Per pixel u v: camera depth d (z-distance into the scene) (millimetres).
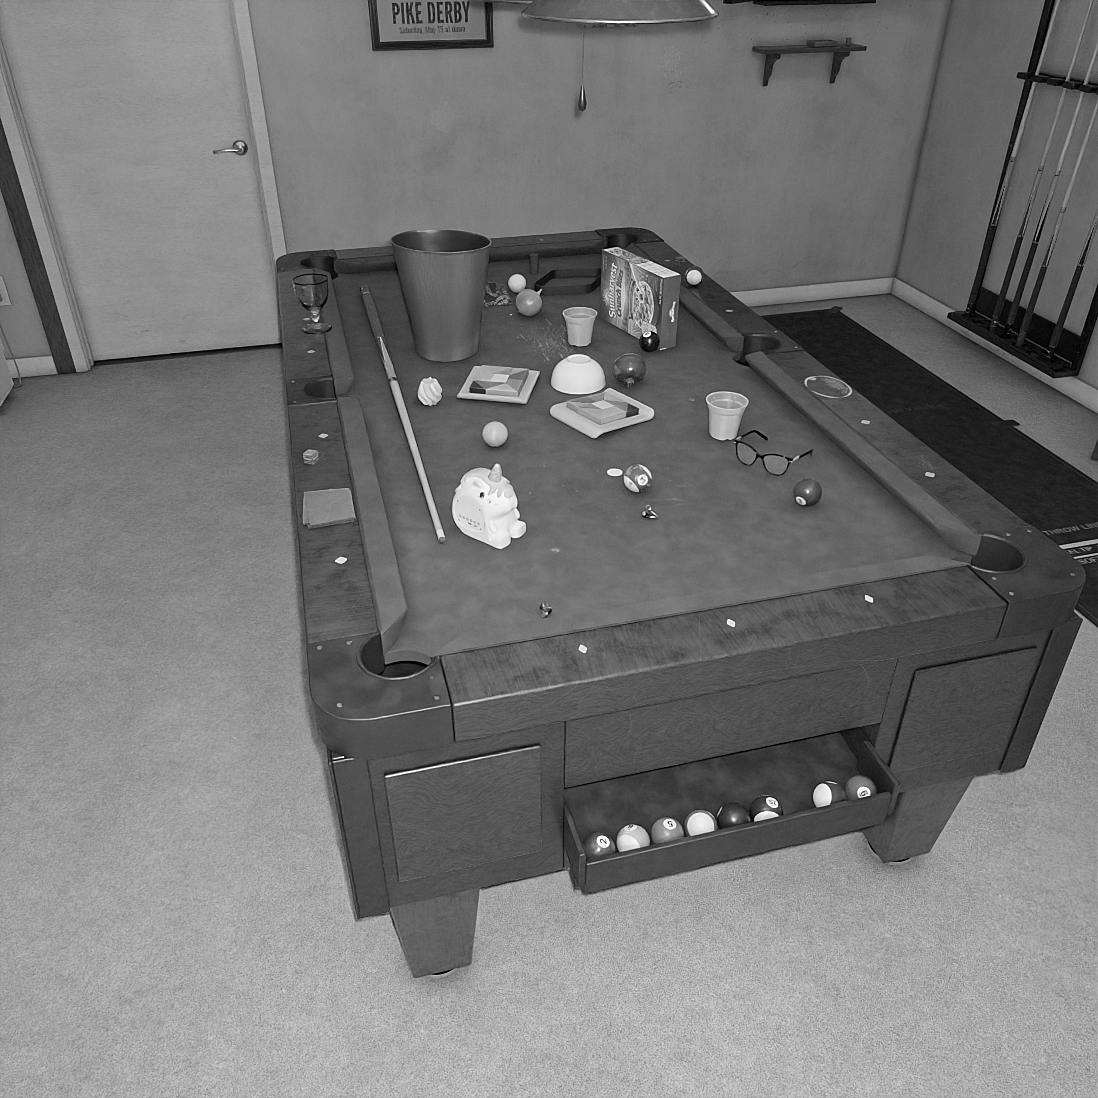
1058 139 3991
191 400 4099
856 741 1754
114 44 3798
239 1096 1675
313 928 1954
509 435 2149
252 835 2153
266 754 2361
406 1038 1762
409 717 1341
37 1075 1706
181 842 2136
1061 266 4074
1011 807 2220
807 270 5069
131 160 4033
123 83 3877
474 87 4155
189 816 2198
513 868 1611
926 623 1523
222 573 3015
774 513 1867
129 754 2362
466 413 2245
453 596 1638
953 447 3722
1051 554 1666
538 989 1843
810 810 1608
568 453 2076
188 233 4246
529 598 1633
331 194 4238
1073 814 2202
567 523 1836
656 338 2527
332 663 1423
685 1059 1730
